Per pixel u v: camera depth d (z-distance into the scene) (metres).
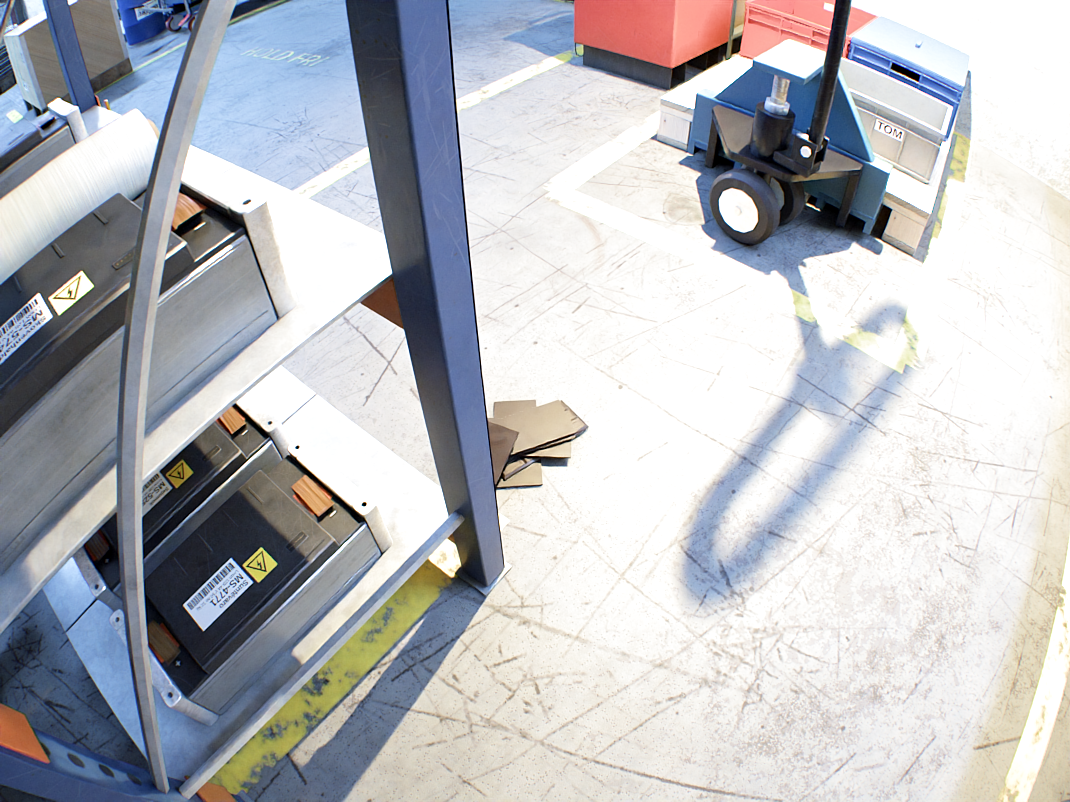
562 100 1.898
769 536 0.943
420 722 0.777
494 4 2.709
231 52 2.562
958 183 1.686
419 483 0.853
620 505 0.989
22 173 0.594
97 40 2.371
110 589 0.646
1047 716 0.670
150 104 2.236
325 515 0.720
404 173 0.394
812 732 0.738
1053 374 1.147
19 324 0.324
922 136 1.299
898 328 1.234
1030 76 1.565
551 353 1.193
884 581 0.877
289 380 0.973
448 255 0.457
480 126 1.784
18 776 0.276
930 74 1.455
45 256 0.373
